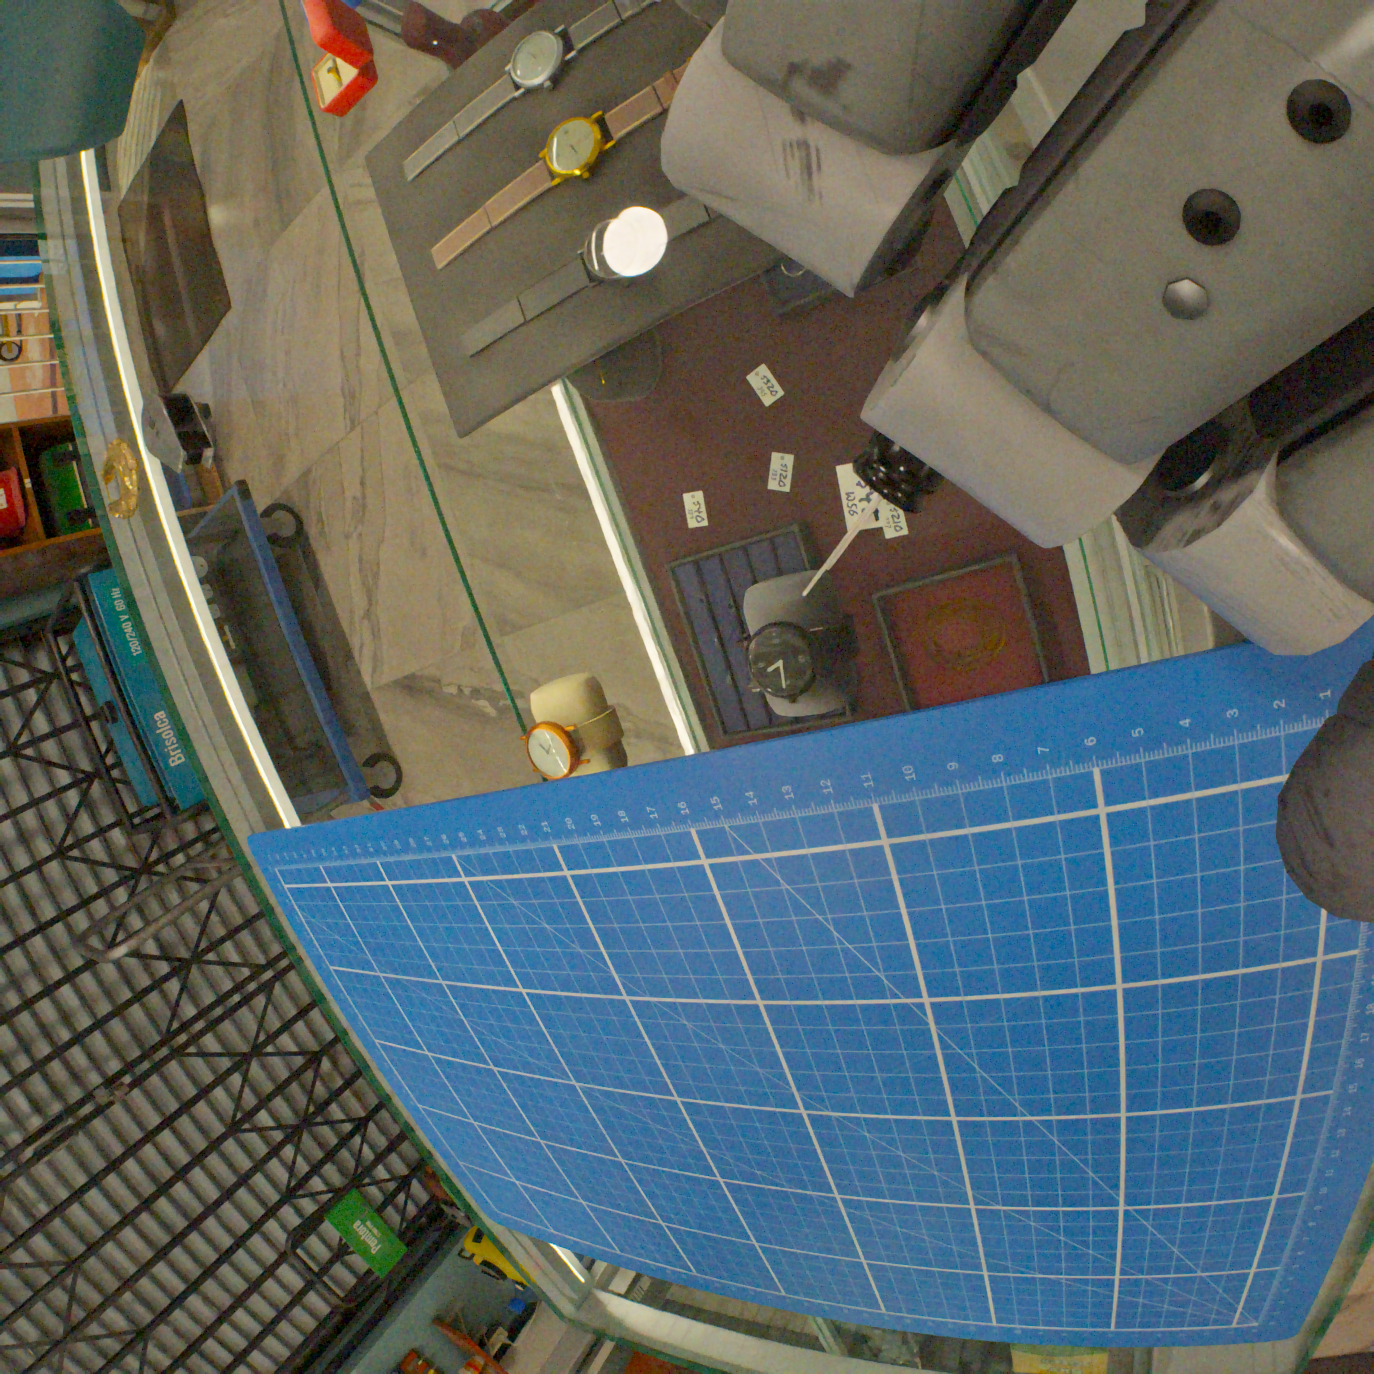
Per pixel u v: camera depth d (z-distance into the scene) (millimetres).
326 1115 2047
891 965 167
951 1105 175
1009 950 151
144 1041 1603
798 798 161
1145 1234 162
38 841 1475
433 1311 1921
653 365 603
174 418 209
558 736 417
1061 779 132
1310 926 115
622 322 358
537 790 198
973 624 599
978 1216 188
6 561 1155
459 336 405
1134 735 122
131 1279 1213
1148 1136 150
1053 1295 189
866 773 151
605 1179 278
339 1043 2168
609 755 442
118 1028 1547
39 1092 1290
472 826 218
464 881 232
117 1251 1297
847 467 345
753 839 171
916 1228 203
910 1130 186
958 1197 189
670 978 204
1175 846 125
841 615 354
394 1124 2258
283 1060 1965
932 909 156
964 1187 186
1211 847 121
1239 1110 135
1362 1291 1016
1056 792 133
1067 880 138
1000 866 145
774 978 186
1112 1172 159
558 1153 287
